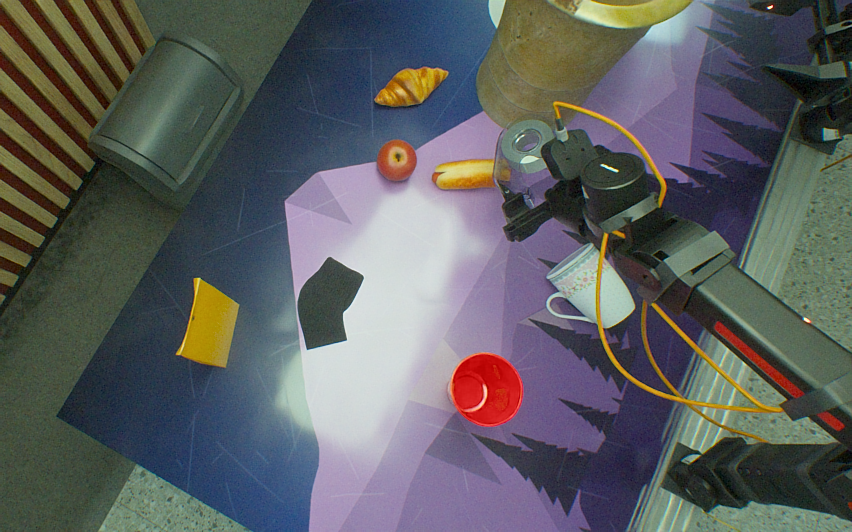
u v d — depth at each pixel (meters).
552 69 0.870
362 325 0.989
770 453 0.684
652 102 1.082
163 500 1.607
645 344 0.722
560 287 0.953
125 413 0.961
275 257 1.021
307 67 1.111
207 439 0.949
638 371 0.964
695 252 0.602
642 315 0.685
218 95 1.435
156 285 1.012
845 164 1.813
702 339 0.975
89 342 1.716
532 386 0.961
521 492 0.922
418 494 0.923
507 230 0.772
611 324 0.932
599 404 0.952
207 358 0.883
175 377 0.974
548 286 1.001
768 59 1.100
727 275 0.592
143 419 0.958
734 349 0.588
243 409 0.959
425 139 1.071
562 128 0.686
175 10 1.986
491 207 1.037
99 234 1.796
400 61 1.111
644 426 0.943
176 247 1.028
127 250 1.782
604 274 0.923
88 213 1.813
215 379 0.972
